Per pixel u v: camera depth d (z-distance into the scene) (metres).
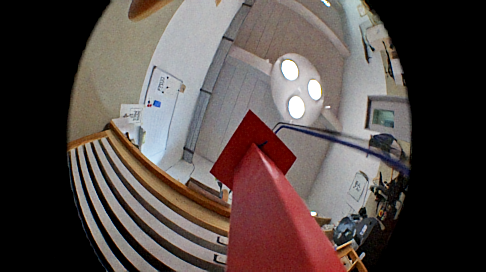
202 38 1.229
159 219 0.291
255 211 0.121
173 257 0.178
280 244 0.062
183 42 0.918
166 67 0.865
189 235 0.296
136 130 0.731
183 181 1.628
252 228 0.104
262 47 2.413
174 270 0.146
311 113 2.233
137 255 0.102
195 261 0.231
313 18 1.919
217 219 0.400
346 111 2.248
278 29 2.305
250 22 2.275
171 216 0.299
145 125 0.845
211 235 0.321
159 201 0.318
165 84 0.958
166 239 0.214
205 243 0.301
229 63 2.462
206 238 0.300
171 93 1.138
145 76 0.635
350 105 2.079
